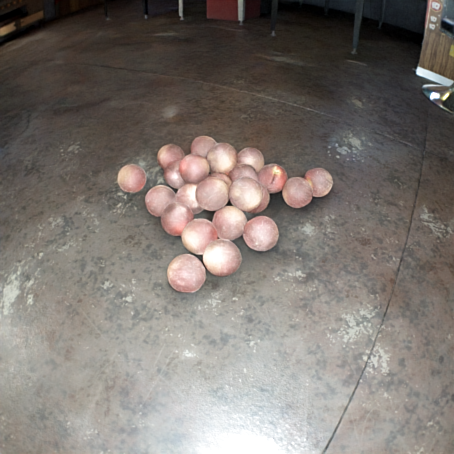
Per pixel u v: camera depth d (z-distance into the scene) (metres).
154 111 1.155
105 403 0.472
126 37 2.010
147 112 1.151
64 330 0.563
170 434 0.445
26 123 1.149
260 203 0.719
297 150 0.988
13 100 1.352
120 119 1.120
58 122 1.131
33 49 2.144
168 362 0.538
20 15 2.526
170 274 0.608
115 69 1.513
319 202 0.830
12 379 0.470
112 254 0.700
